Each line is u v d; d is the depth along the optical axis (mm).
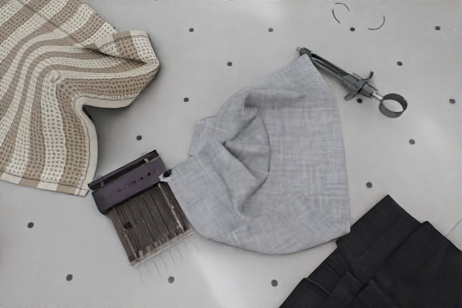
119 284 398
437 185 423
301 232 400
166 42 509
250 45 502
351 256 394
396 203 412
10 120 460
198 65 494
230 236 390
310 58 477
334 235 395
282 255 402
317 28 507
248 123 441
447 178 426
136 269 402
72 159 439
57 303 394
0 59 504
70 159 439
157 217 422
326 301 371
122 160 449
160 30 517
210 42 506
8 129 457
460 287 376
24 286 401
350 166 435
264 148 428
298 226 405
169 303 389
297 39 502
